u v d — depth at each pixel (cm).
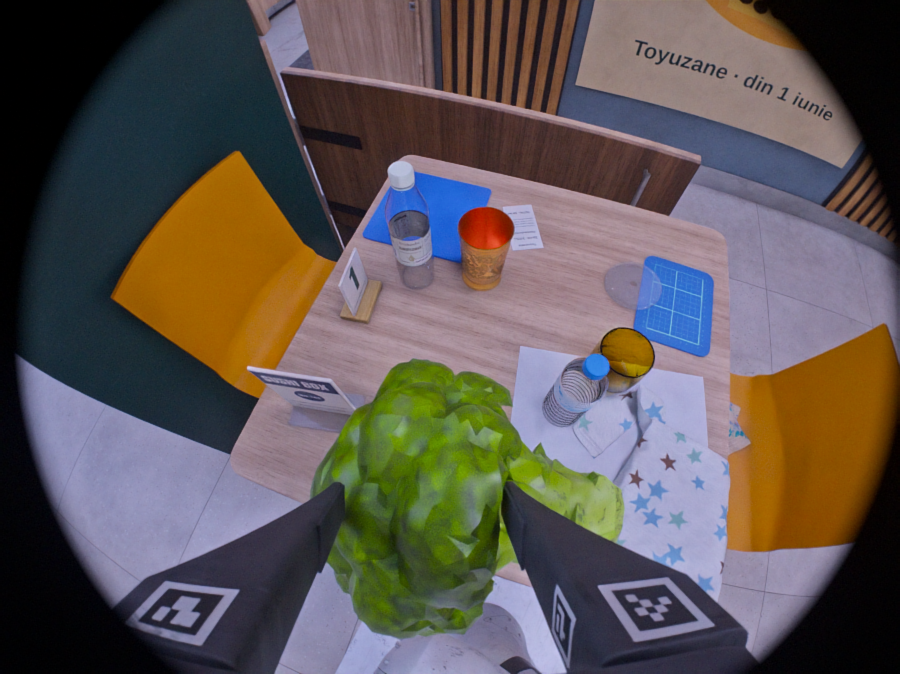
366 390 58.2
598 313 64.7
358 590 14.7
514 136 83.1
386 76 184.7
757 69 130.7
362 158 104.5
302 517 11.5
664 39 135.9
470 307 65.1
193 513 115.2
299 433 55.1
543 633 58.1
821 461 66.1
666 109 160.6
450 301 65.6
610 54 148.3
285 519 11.3
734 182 176.9
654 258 69.8
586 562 9.3
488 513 13.1
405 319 64.0
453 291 66.6
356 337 62.4
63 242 50.1
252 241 87.1
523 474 20.4
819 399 70.5
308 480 52.1
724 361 60.7
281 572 8.6
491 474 13.6
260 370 43.6
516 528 12.6
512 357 60.9
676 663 5.3
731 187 179.8
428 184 78.2
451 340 62.2
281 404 57.1
